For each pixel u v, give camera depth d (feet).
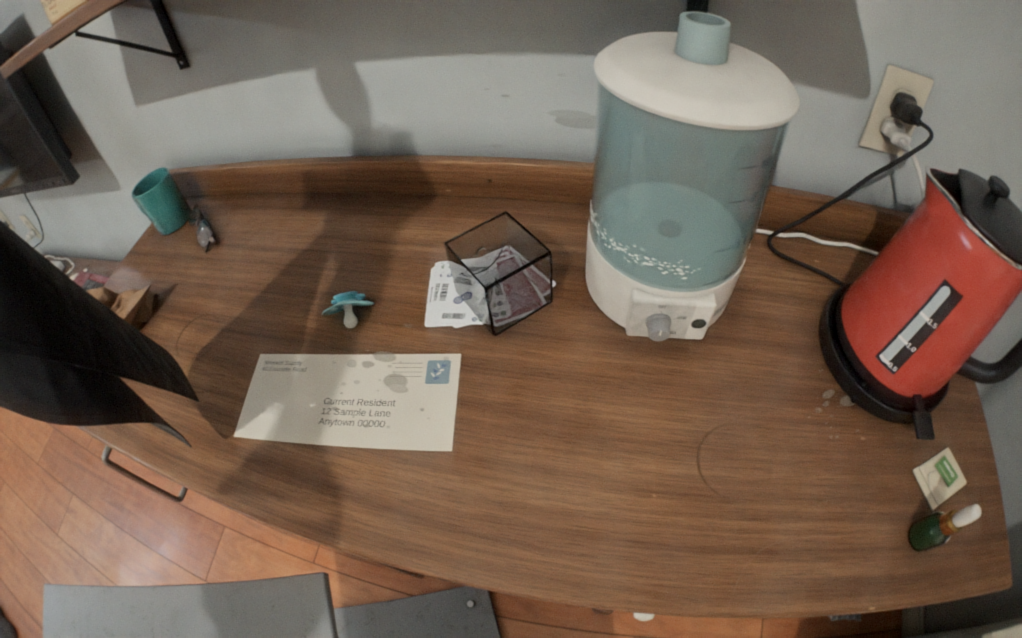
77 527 3.754
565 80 1.619
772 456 1.214
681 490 1.196
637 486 1.221
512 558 1.133
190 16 1.543
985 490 0.964
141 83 1.873
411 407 1.439
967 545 0.881
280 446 1.384
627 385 1.420
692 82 0.896
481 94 1.741
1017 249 0.686
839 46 1.187
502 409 1.412
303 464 1.341
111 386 0.848
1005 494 1.925
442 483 1.281
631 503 1.193
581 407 1.390
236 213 2.213
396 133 1.973
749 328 1.498
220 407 1.489
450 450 1.341
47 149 1.868
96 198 2.817
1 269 0.585
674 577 1.050
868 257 1.644
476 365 1.516
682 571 1.057
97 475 4.200
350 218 2.052
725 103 0.853
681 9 1.285
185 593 1.098
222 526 3.860
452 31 1.534
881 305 1.117
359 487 1.287
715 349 1.463
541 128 1.817
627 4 1.322
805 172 1.641
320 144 2.094
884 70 1.179
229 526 3.861
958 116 1.161
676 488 1.202
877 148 1.417
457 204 2.029
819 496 1.111
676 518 1.149
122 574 3.457
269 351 1.626
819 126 1.460
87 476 4.188
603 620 3.196
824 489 1.121
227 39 1.645
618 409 1.373
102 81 1.866
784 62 1.315
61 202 2.975
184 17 1.547
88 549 3.595
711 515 1.139
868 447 1.168
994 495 0.942
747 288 1.604
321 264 1.884
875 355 1.158
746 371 1.399
